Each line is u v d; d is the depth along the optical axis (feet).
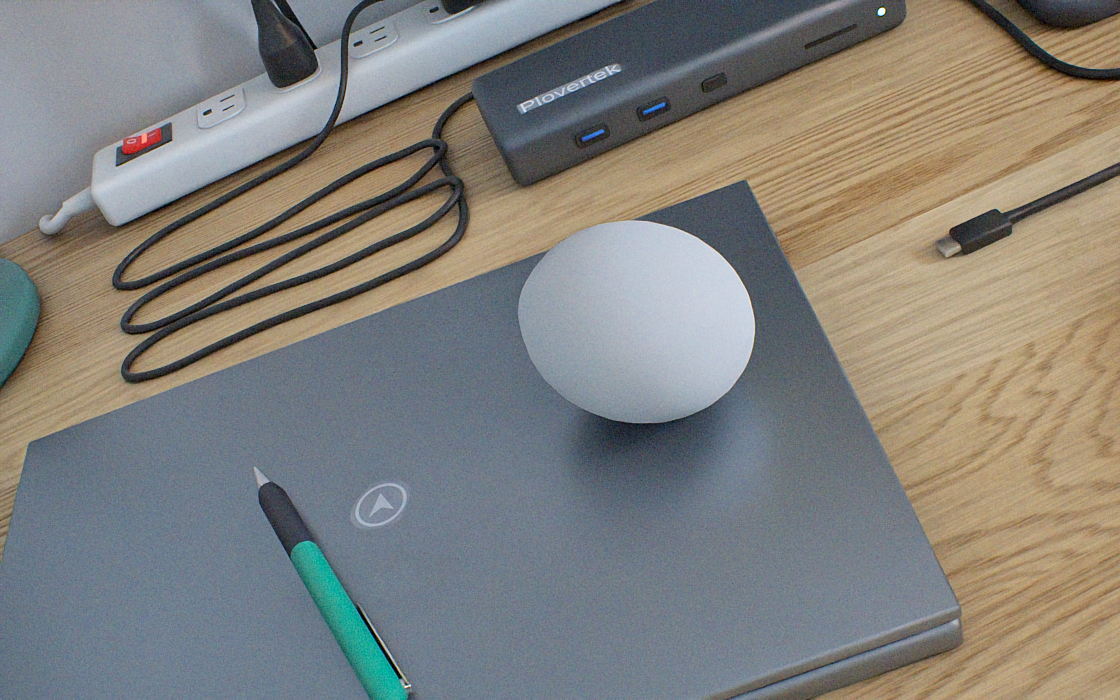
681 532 1.227
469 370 1.508
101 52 2.307
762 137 1.791
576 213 1.798
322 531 1.386
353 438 1.484
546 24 2.196
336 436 1.497
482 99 1.939
